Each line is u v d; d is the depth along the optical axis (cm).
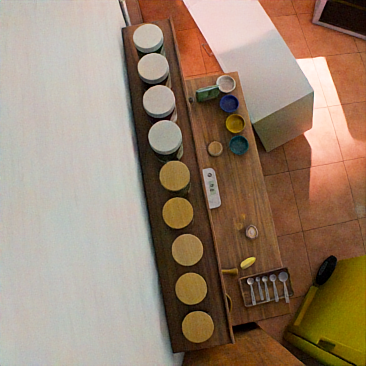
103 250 47.1
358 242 244.9
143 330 63.2
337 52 274.8
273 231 162.1
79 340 31.5
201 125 173.3
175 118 107.5
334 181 254.3
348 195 251.9
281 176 256.7
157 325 81.0
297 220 250.0
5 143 24.5
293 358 94.0
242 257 160.4
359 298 157.3
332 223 248.5
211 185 165.5
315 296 227.8
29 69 31.0
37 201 28.7
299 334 202.8
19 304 22.2
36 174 29.4
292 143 261.1
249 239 161.8
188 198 105.5
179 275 101.3
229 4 197.2
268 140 232.2
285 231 248.9
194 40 281.2
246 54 192.1
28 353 21.7
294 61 184.4
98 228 46.8
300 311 228.0
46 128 33.5
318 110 265.4
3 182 23.3
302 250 245.8
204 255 102.1
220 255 161.0
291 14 283.4
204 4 201.6
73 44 48.9
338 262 221.9
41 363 23.1
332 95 267.5
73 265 34.4
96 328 37.2
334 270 220.8
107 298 44.2
